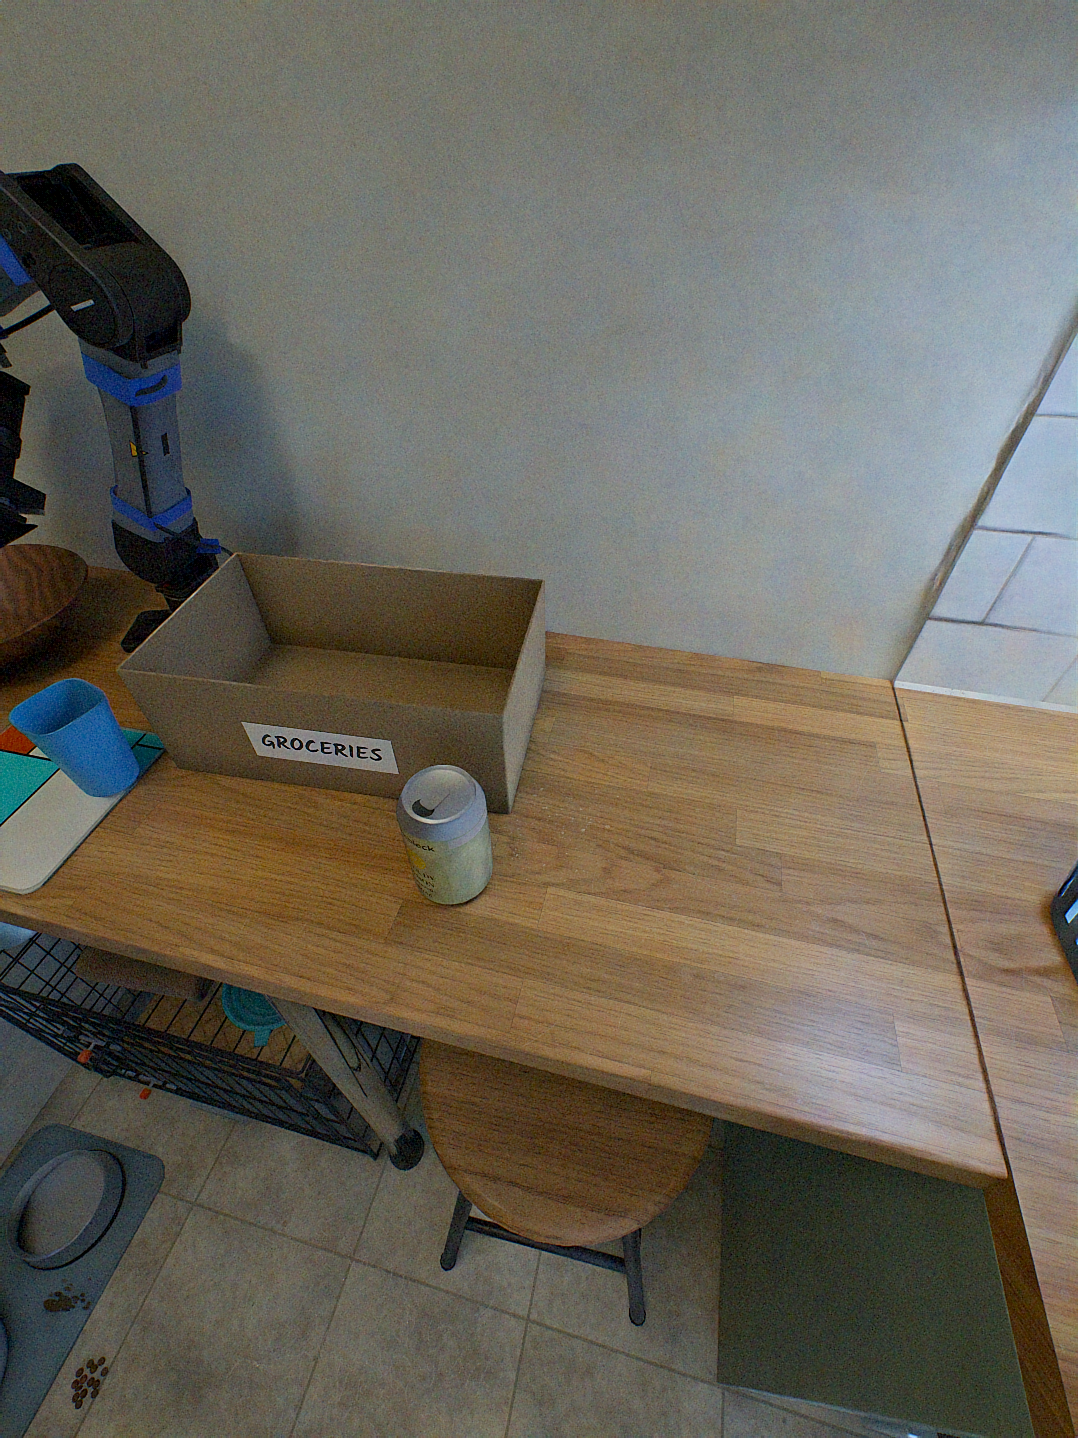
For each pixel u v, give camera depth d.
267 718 0.537
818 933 0.491
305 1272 1.027
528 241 0.511
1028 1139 0.392
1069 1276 0.346
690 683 0.705
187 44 0.478
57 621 0.710
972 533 0.574
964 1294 0.405
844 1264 0.582
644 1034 0.438
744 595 0.683
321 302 0.582
